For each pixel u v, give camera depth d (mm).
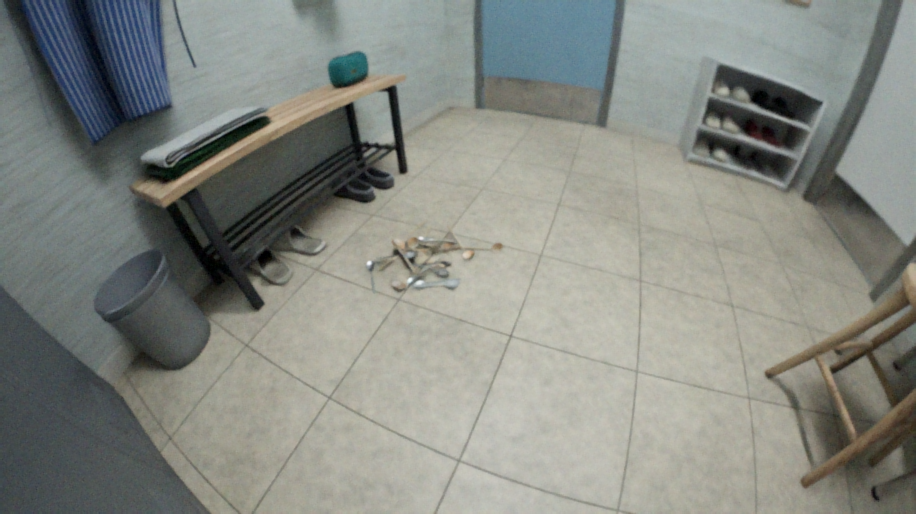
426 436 599
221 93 778
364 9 1208
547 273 948
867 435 312
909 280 287
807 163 1363
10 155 263
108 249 563
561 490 510
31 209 340
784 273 922
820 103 1059
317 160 1292
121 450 327
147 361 669
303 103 927
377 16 1303
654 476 509
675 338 755
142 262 632
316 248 1023
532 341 771
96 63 379
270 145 1036
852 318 731
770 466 469
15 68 212
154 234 697
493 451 575
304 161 1223
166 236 737
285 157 1122
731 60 1352
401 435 598
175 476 449
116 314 475
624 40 1565
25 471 103
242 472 502
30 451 127
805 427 512
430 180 1388
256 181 1025
